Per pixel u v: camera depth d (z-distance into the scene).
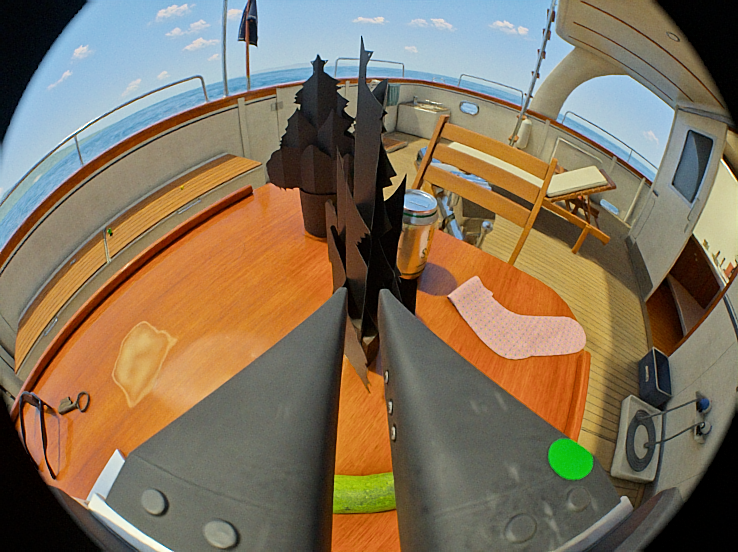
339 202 0.199
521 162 0.705
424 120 3.225
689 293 1.222
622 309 1.303
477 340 0.316
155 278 0.346
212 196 1.235
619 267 1.680
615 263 1.717
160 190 1.216
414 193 0.333
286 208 0.506
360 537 0.142
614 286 1.482
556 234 1.907
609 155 2.231
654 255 1.323
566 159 2.622
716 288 0.786
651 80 0.788
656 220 1.352
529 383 0.268
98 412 0.156
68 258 0.725
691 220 0.743
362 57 0.106
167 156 1.233
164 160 1.227
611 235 2.111
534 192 0.700
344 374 0.276
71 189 0.638
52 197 0.502
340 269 0.197
